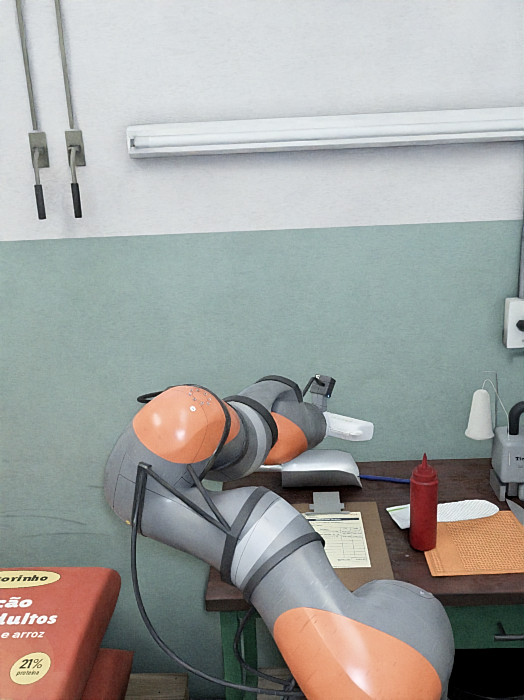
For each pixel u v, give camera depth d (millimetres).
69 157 1742
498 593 1390
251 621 2015
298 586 962
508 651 1847
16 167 1757
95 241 1806
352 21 1638
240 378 1908
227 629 1458
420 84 1676
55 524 2058
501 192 1746
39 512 2048
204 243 1801
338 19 1638
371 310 1843
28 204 1783
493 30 1637
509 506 1665
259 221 1782
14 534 2072
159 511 1059
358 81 1677
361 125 1663
